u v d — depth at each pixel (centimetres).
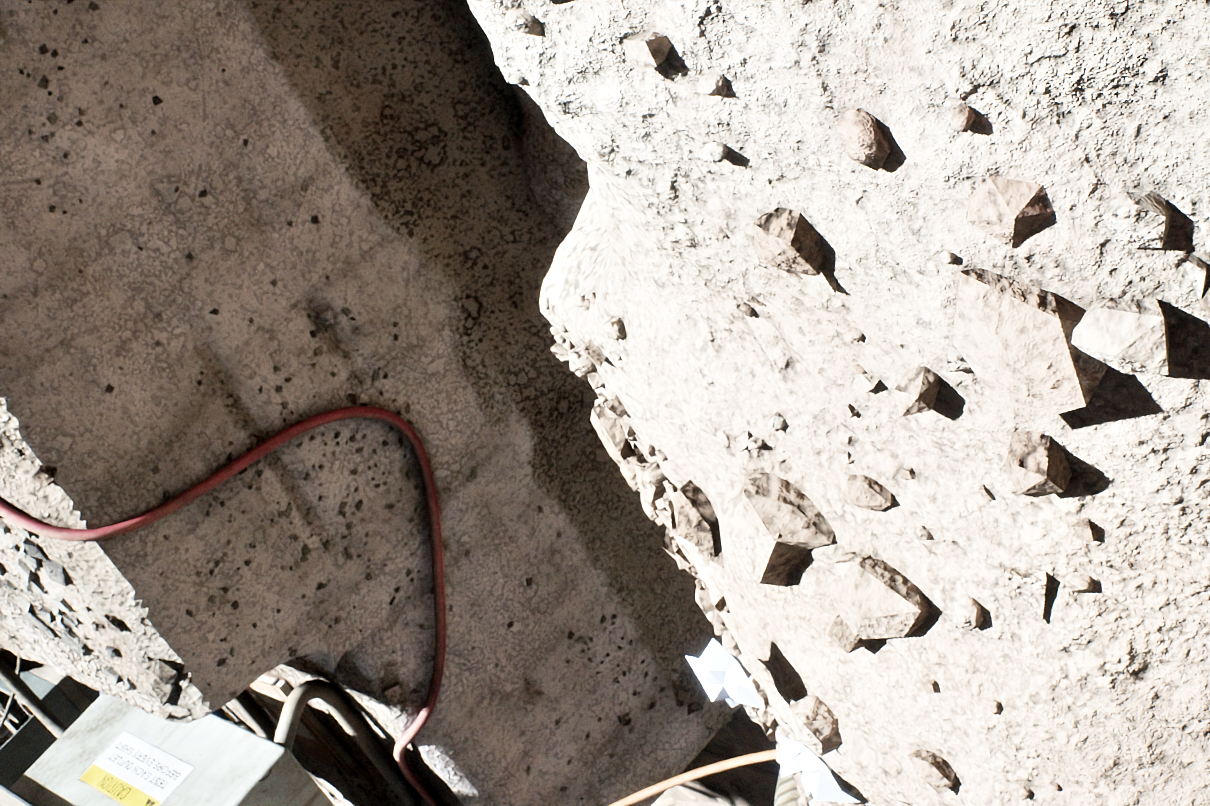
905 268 52.5
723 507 68.6
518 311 162.1
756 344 61.8
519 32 54.3
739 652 80.4
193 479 144.7
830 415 61.4
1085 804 63.3
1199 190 46.1
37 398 136.2
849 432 61.5
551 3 52.6
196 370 144.1
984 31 45.7
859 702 69.6
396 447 157.7
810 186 52.8
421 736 170.1
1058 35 44.9
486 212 156.8
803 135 50.9
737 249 57.8
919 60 46.7
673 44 51.1
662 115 54.1
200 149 140.8
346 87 147.0
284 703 189.7
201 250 142.6
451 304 157.7
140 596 144.2
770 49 49.0
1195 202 46.5
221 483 146.5
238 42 140.5
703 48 50.3
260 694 193.8
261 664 153.1
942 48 46.3
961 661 63.7
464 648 169.6
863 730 70.4
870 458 61.6
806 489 65.1
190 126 139.9
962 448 57.6
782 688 73.8
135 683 151.8
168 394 142.5
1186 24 42.7
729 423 65.5
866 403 59.4
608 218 64.1
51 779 185.0
